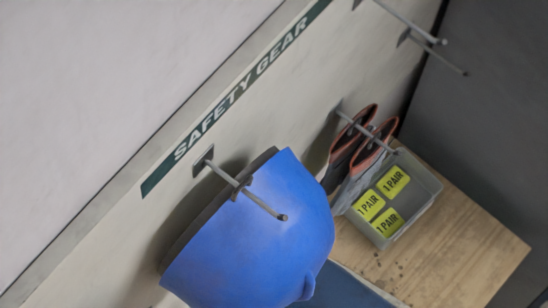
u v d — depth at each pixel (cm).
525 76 187.7
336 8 132.2
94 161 109.8
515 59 185.8
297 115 153.7
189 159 126.6
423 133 232.4
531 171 212.3
